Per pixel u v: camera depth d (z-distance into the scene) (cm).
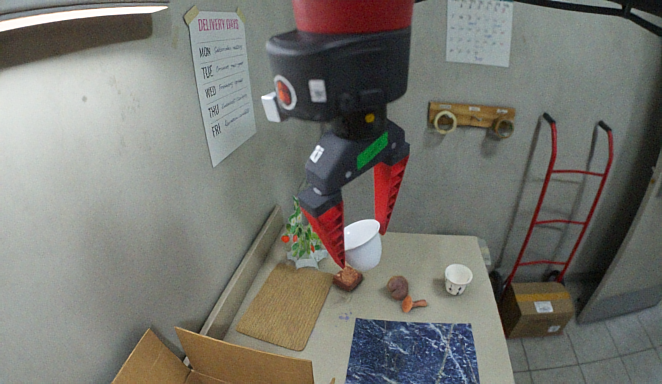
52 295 20.8
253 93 69.7
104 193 29.4
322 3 15.3
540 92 116.1
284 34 18.2
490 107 122.9
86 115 25.8
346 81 17.5
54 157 21.9
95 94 26.6
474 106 124.2
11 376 13.3
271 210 86.1
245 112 66.1
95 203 28.0
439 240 81.9
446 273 62.9
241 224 67.6
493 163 137.1
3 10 10.8
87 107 25.8
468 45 113.5
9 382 12.8
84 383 22.3
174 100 41.7
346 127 22.6
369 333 56.2
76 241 24.9
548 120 112.0
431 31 114.0
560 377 107.1
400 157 29.9
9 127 16.2
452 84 123.3
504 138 130.1
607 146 119.1
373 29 16.1
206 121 51.0
